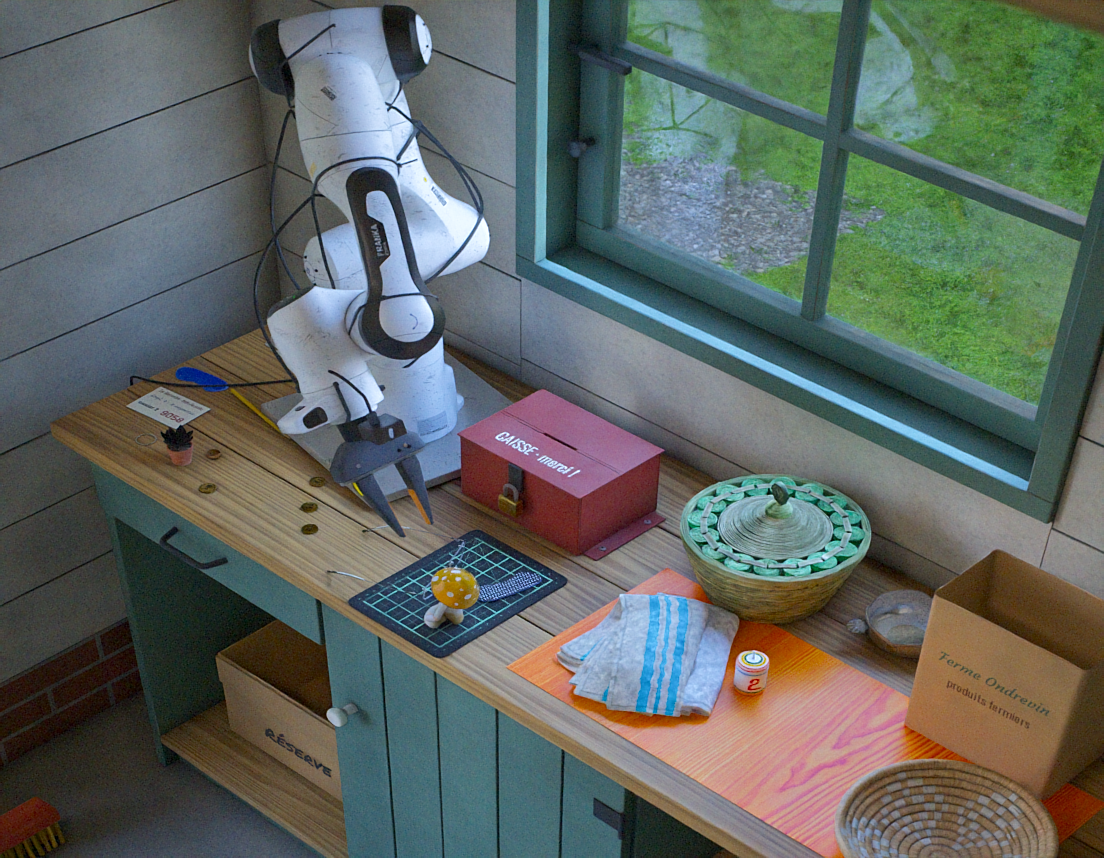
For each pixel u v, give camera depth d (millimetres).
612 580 2735
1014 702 2366
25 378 3115
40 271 3014
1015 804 2364
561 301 2921
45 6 2752
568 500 2705
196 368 3097
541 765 2639
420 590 2704
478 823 2860
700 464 2927
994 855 2344
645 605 2614
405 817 3014
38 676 3533
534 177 2781
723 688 2575
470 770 2781
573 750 2510
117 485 3005
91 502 3379
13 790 3560
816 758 2483
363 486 2539
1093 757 2480
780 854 2361
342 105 2411
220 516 2819
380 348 2424
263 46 2480
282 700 3335
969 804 2388
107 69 2889
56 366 3147
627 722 2523
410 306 2408
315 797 3442
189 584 3364
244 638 3439
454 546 2778
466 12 2696
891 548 2756
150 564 3264
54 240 2999
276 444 2952
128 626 3631
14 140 2844
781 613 2641
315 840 3367
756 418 2785
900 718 2541
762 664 2531
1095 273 2240
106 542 3462
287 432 2501
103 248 3077
